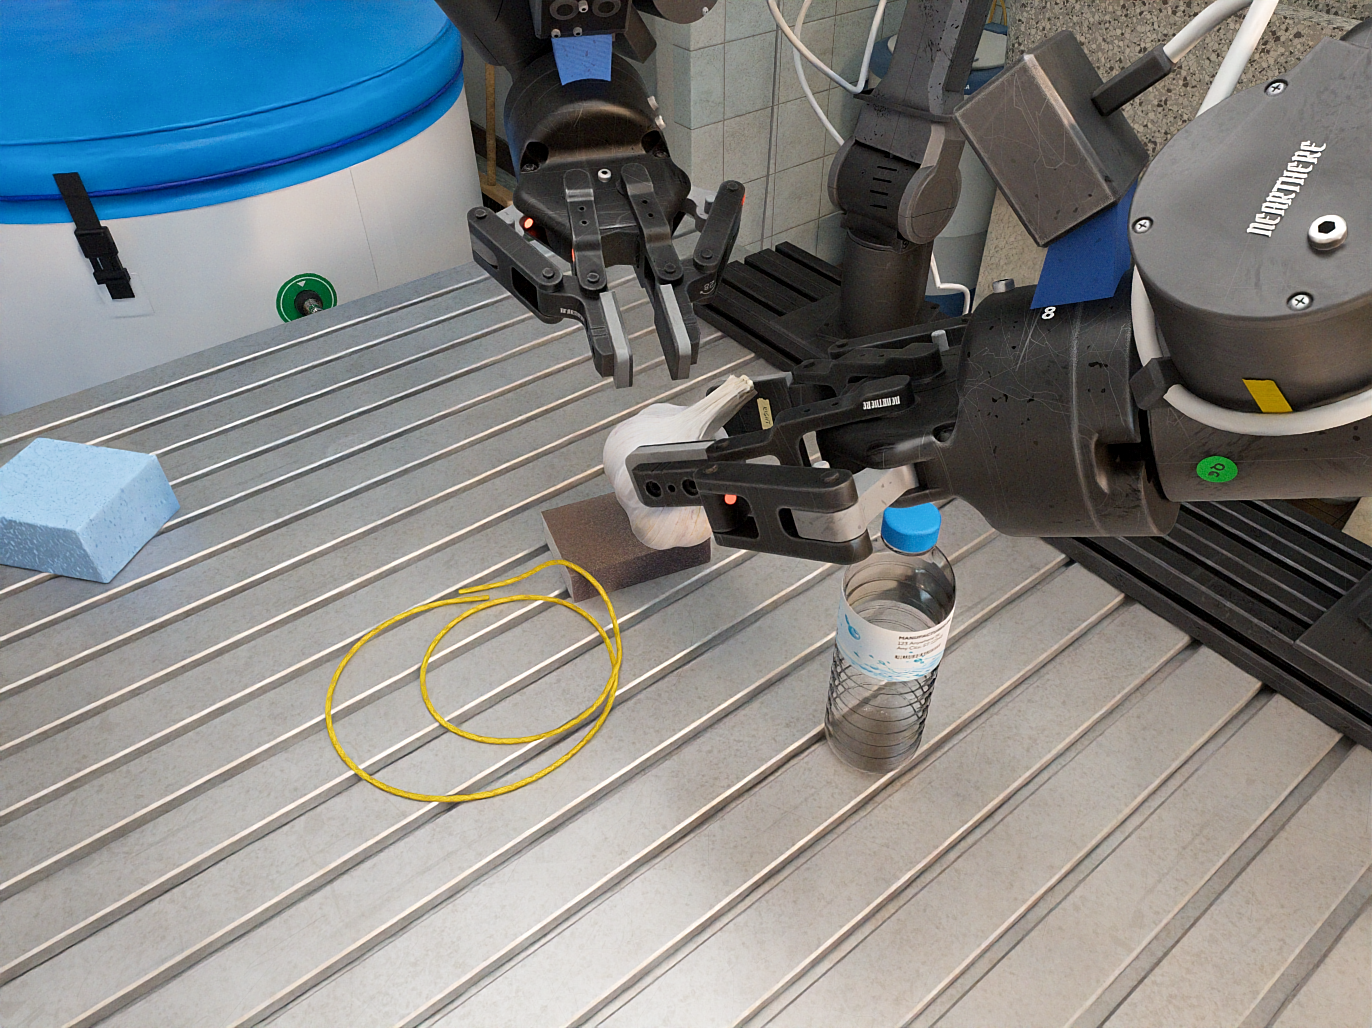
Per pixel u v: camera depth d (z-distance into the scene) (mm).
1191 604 617
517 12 447
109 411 822
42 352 1183
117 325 1153
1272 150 191
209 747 566
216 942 484
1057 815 526
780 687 593
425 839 520
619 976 464
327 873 510
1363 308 174
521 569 673
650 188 437
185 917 489
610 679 592
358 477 751
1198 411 220
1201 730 566
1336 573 604
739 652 615
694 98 1962
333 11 1319
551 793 540
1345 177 181
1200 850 509
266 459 770
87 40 1213
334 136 1136
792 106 2134
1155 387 229
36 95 1083
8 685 602
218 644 625
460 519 713
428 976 466
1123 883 496
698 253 425
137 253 1102
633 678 600
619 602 648
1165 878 498
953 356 324
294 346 906
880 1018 449
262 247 1152
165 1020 452
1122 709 592
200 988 463
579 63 442
